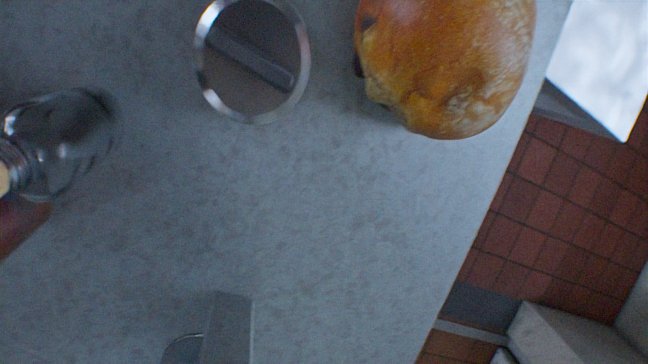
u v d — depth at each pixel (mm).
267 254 245
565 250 1526
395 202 247
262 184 230
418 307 275
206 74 171
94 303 239
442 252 264
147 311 246
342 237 249
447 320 1541
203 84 174
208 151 220
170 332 253
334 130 226
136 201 223
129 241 230
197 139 217
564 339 1349
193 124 214
